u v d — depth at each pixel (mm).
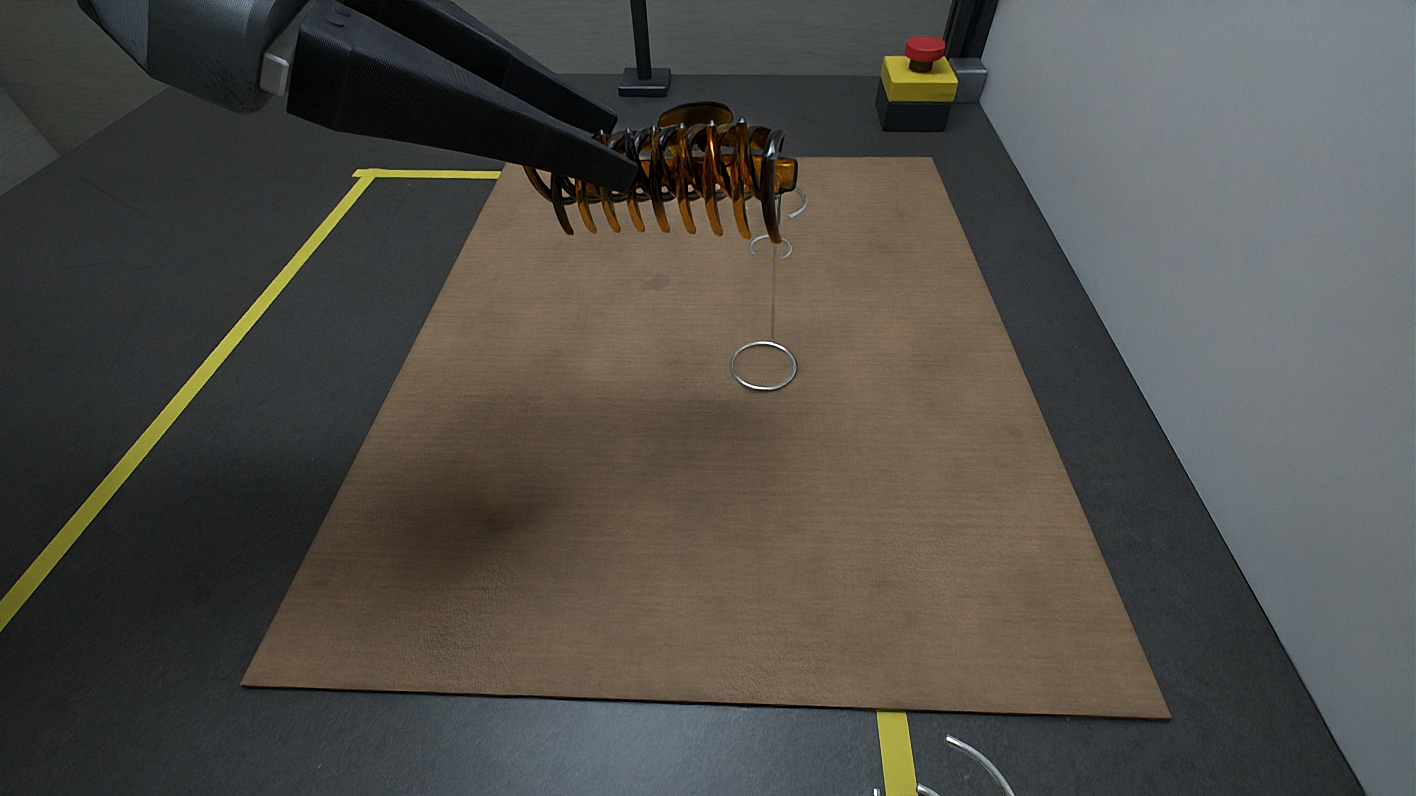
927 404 401
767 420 394
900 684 287
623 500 356
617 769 270
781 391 410
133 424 407
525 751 275
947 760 270
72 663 304
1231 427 334
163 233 558
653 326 456
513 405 406
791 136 662
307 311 481
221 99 155
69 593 329
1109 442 383
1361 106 269
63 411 416
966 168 610
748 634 303
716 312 465
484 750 275
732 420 394
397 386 420
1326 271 283
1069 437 386
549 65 1112
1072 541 334
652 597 317
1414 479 244
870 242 522
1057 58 535
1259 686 287
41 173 637
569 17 1049
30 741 281
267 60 154
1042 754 271
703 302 473
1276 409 307
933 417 393
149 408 416
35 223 573
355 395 421
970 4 668
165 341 461
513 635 305
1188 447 365
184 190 608
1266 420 312
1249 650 298
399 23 233
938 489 357
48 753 278
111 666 303
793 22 1027
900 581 320
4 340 465
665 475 367
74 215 581
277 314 479
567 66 1111
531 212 562
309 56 161
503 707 287
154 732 283
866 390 410
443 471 372
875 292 478
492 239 535
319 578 327
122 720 286
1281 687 287
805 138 659
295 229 559
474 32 241
